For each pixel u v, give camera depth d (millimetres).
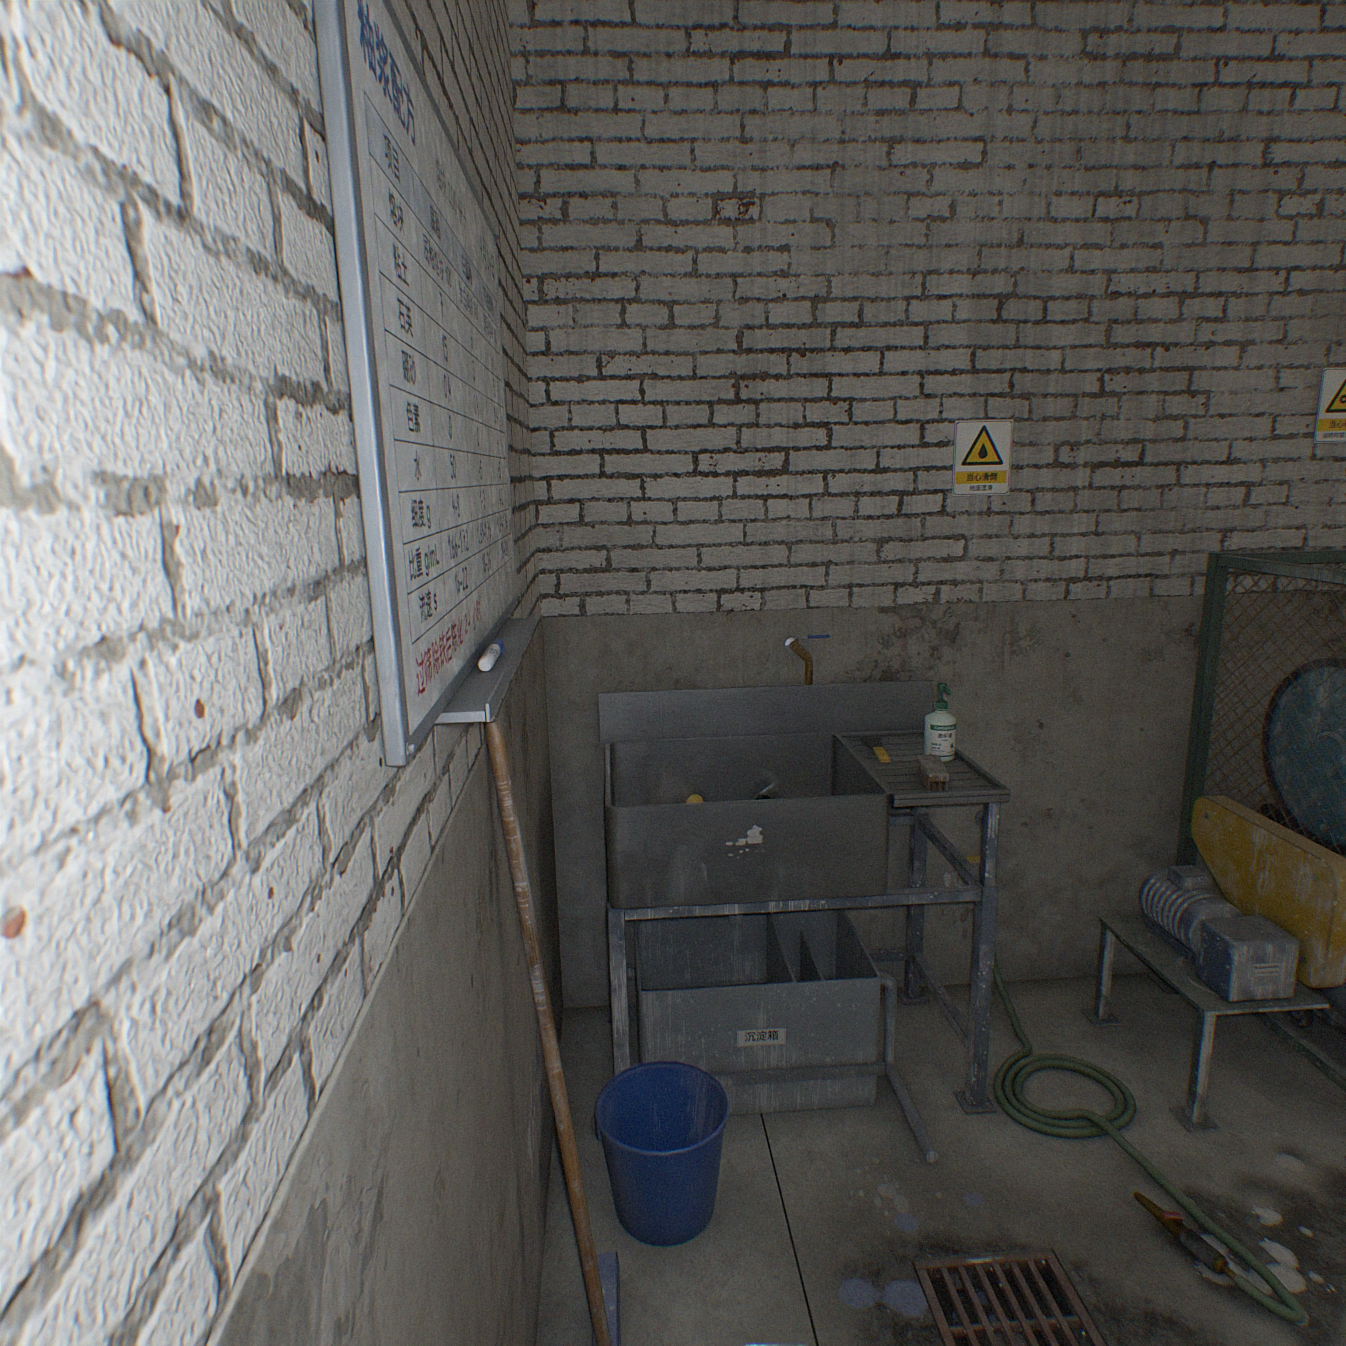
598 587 2426
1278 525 2521
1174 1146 2083
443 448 940
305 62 599
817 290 2302
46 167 312
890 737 2481
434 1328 826
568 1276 1782
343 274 641
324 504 604
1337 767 2074
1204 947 2178
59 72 322
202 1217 396
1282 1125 2141
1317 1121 2151
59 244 318
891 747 2401
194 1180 390
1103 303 2358
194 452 416
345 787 627
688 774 2499
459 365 1065
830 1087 2216
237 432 466
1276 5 2233
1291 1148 2068
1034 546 2485
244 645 464
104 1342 320
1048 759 2621
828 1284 1751
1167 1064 2367
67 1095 304
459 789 1079
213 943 417
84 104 337
